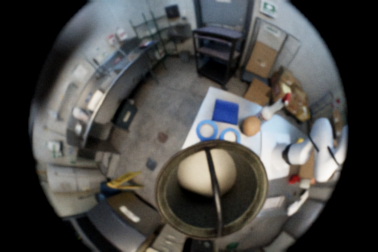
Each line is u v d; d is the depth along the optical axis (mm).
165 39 1697
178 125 1499
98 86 975
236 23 803
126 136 1581
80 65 472
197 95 1641
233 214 166
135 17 697
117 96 1032
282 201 235
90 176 842
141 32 1117
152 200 1123
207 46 1194
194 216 202
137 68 1131
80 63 454
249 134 393
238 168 351
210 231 123
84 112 780
